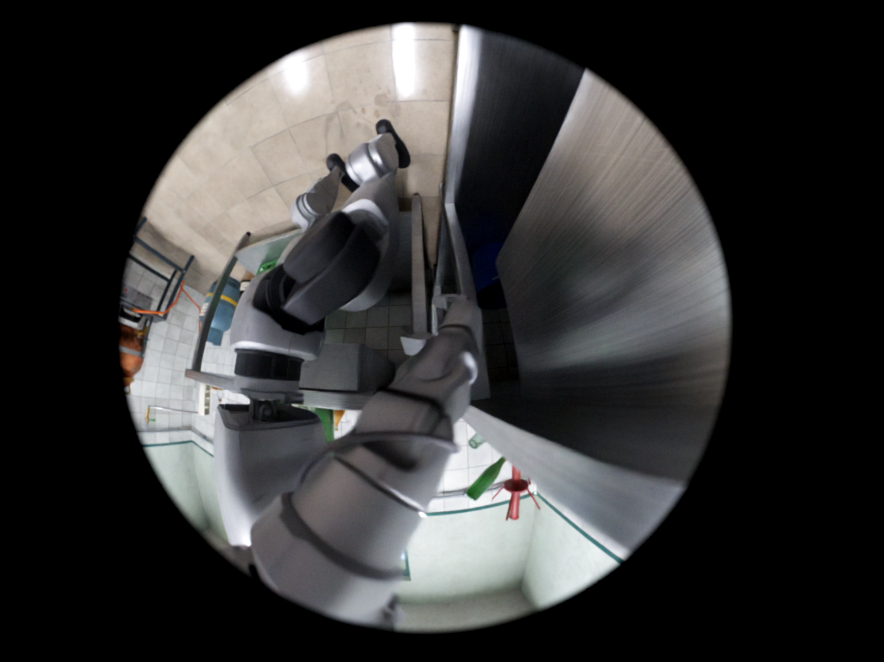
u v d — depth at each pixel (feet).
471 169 1.234
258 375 0.409
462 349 0.441
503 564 1.492
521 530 1.860
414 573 1.485
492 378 3.037
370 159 0.732
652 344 0.191
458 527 2.004
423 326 1.315
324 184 1.150
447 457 0.237
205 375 1.009
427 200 2.149
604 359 0.333
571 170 0.314
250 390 0.424
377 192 0.650
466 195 1.536
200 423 2.209
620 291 0.275
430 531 1.976
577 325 0.443
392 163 0.896
